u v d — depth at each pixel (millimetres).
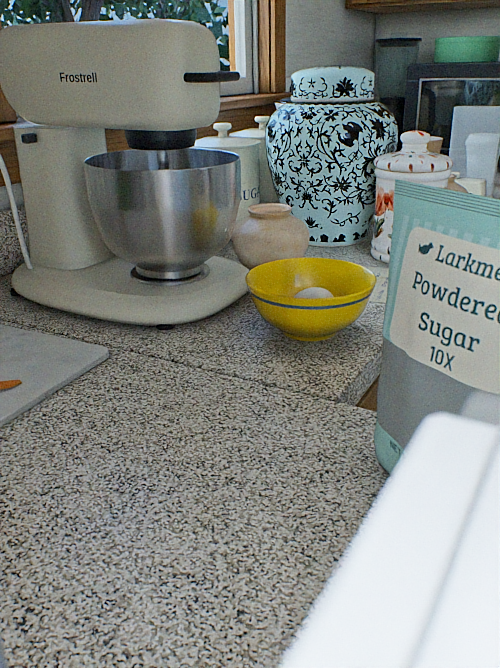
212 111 753
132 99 708
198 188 722
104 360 687
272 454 516
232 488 476
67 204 839
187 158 883
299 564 403
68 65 733
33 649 348
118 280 825
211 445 530
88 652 346
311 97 1001
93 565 406
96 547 421
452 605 63
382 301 837
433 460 84
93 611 371
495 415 99
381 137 995
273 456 514
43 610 373
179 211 723
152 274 810
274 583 389
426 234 410
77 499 468
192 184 716
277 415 573
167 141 741
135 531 434
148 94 698
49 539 429
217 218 757
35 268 876
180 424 562
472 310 377
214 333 750
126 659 341
